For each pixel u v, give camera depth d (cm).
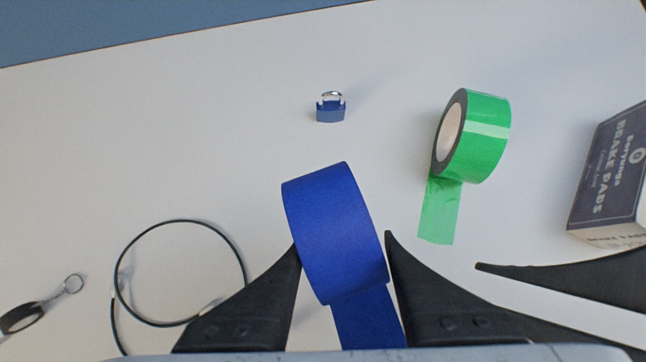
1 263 41.8
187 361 9.3
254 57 49.7
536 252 43.5
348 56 50.1
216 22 50.0
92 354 39.5
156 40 50.1
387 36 51.1
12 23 41.8
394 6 52.5
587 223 40.6
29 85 47.9
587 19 52.7
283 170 45.6
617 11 53.3
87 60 49.1
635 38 52.1
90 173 44.9
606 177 41.1
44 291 41.1
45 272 41.7
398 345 17.8
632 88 49.8
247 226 43.6
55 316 40.4
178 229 43.3
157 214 43.7
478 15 52.4
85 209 43.7
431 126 47.6
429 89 49.0
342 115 45.6
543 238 44.0
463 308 11.0
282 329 11.7
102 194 44.2
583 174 45.9
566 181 46.0
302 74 49.2
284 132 46.9
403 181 45.5
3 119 46.6
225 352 10.4
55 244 42.5
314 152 46.3
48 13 41.7
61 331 40.0
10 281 41.3
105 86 48.1
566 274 13.2
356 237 15.2
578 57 50.9
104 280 41.6
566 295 42.3
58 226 43.1
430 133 47.3
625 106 49.1
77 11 42.5
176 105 47.6
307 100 48.2
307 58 49.8
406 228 44.0
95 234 42.9
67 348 39.6
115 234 43.0
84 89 47.9
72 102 47.4
